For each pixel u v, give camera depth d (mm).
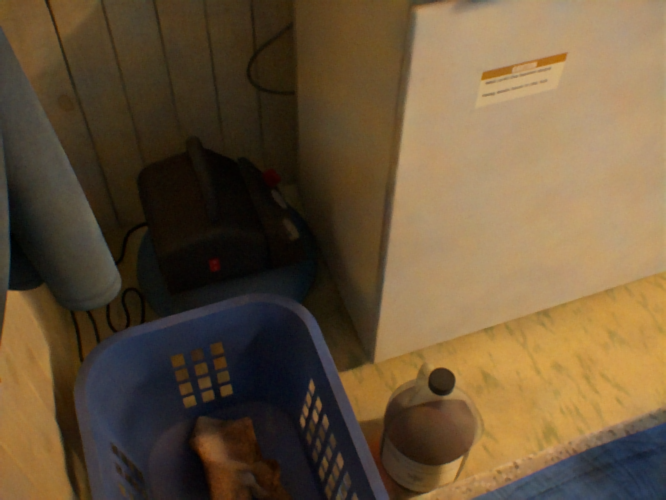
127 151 1545
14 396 933
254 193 1420
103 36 1326
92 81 1388
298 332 1298
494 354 1554
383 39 948
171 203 1345
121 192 1626
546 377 1527
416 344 1479
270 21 1426
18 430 905
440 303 1385
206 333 1300
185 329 1274
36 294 1303
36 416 1027
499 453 1431
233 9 1377
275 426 1442
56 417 1168
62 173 669
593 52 1000
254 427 1440
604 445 464
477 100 990
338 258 1499
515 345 1568
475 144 1061
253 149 1667
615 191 1298
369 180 1163
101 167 1558
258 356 1383
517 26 914
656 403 1502
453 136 1030
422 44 882
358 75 1078
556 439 1451
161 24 1349
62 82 1368
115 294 786
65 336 1502
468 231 1230
